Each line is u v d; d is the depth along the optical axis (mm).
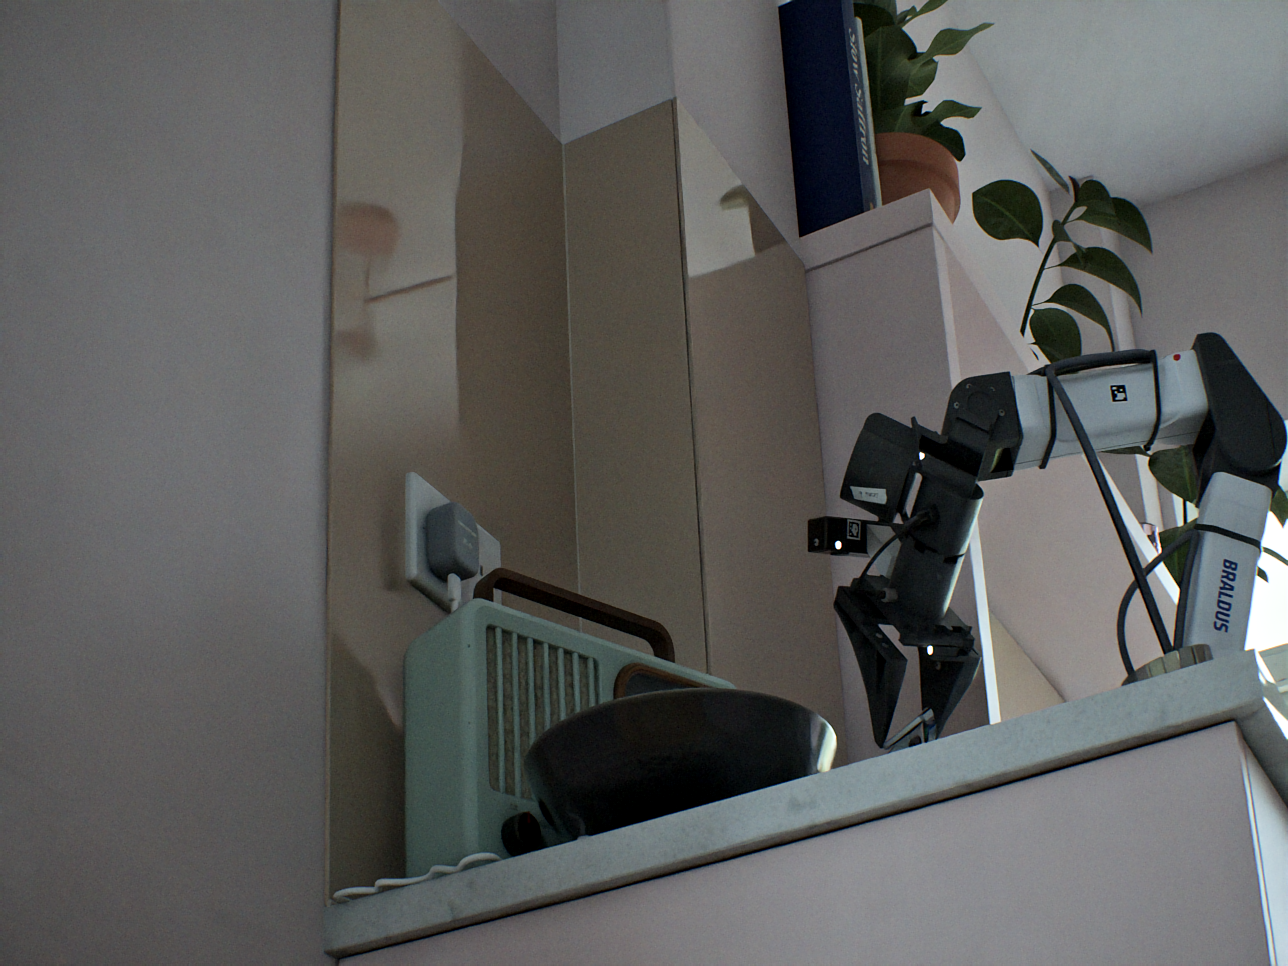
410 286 1876
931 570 1853
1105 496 1702
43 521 1359
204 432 1548
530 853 1478
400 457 1793
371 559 1714
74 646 1360
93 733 1358
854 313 2413
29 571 1336
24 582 1329
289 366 1674
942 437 1864
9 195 1398
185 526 1501
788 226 2455
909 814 1363
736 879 1409
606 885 1450
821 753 1507
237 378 1603
